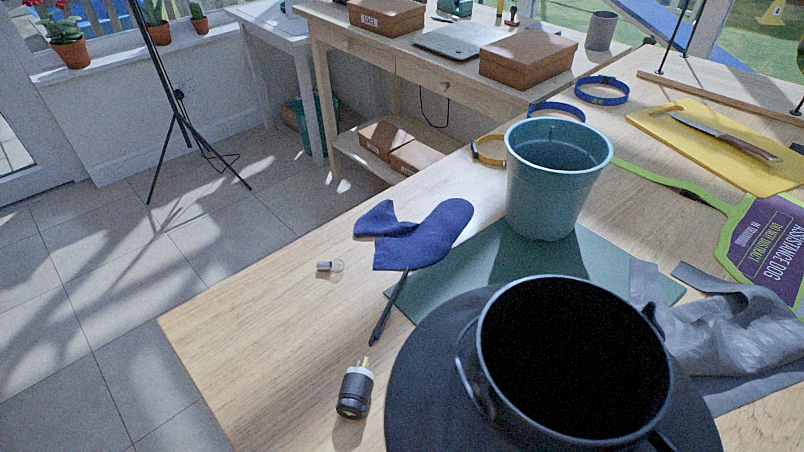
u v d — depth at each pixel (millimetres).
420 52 1440
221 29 2463
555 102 1089
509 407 204
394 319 644
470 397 225
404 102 2546
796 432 516
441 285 684
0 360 1624
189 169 2510
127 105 2307
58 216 2225
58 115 2126
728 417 530
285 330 633
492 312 257
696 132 993
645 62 1301
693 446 241
